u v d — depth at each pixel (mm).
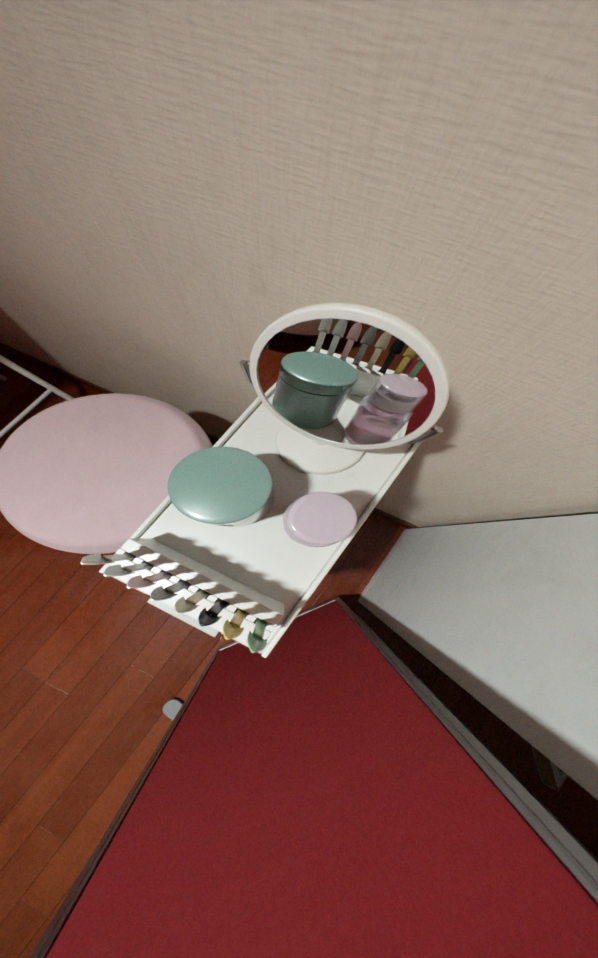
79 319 501
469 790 197
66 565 840
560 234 143
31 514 428
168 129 175
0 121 218
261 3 118
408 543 770
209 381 506
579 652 258
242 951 162
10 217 321
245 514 241
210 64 141
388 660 388
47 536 422
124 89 166
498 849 162
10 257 405
